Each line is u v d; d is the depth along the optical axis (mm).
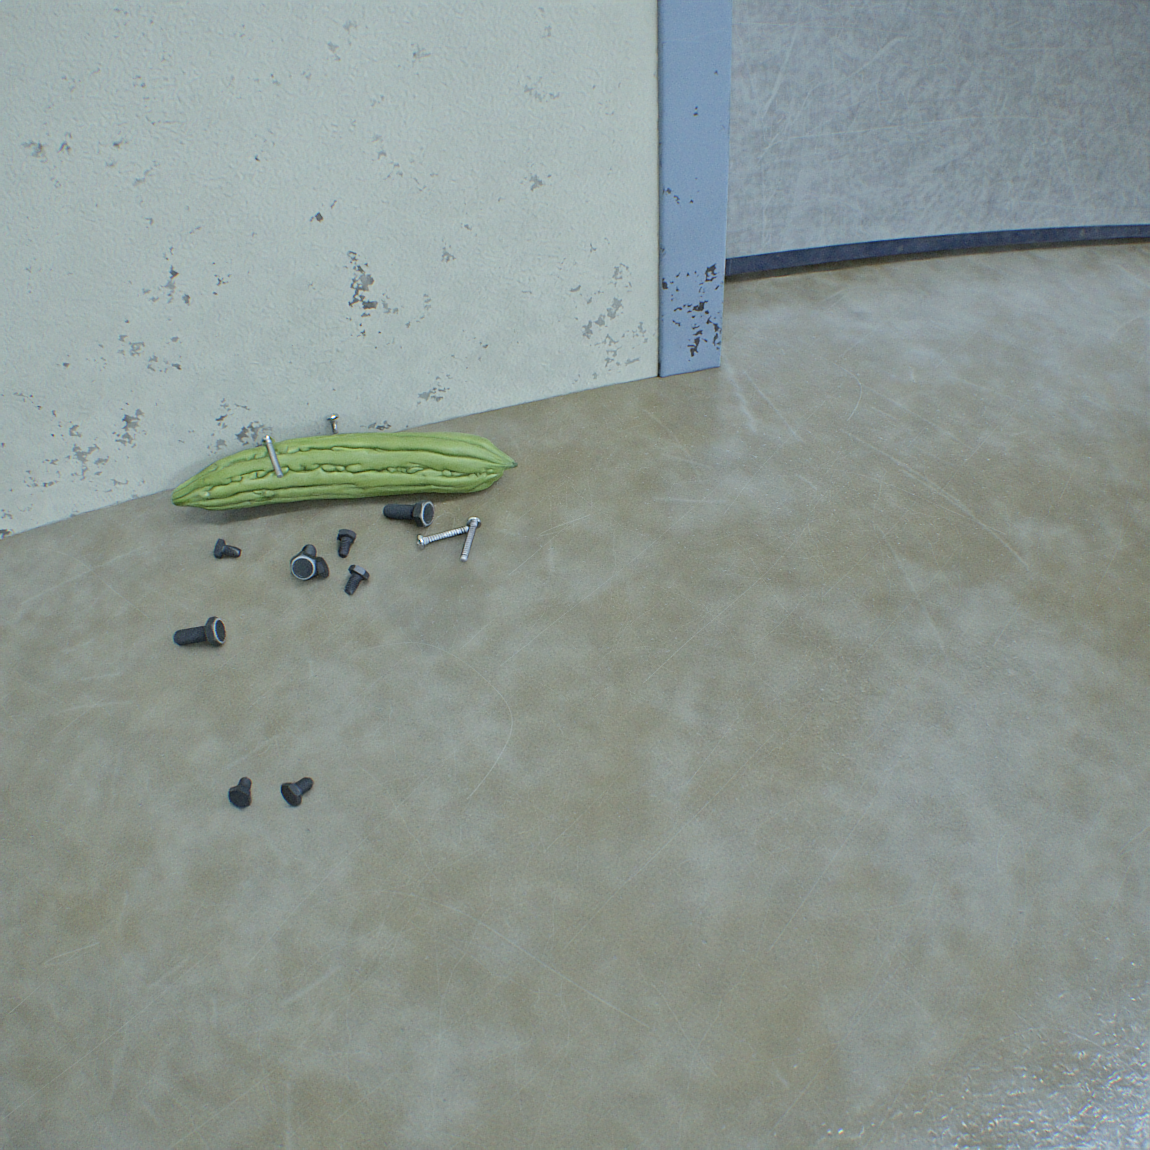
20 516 522
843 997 328
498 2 411
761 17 541
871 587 474
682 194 517
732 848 377
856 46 571
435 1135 296
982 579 475
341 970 343
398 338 533
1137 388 599
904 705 423
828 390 593
